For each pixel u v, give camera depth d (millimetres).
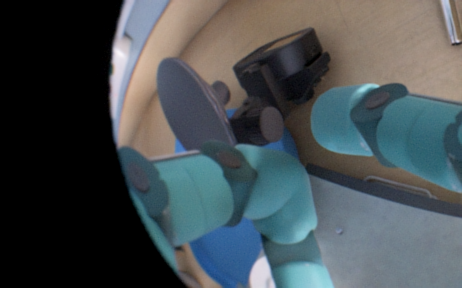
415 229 141
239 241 199
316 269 68
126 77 255
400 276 124
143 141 312
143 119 323
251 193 62
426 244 135
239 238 200
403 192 158
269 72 165
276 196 69
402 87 80
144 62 252
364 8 215
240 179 57
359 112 78
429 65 190
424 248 133
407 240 138
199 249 204
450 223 140
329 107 87
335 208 155
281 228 69
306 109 209
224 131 105
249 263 191
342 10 221
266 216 68
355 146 83
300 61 175
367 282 123
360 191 162
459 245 131
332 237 143
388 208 152
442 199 167
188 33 278
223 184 52
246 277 189
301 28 230
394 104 73
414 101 71
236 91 238
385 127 70
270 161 72
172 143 265
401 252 133
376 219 148
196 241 207
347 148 86
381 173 182
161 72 103
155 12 231
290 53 171
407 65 194
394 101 75
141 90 284
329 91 94
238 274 192
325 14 225
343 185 166
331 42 217
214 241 209
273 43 201
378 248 136
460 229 137
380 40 205
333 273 128
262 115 132
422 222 143
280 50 167
